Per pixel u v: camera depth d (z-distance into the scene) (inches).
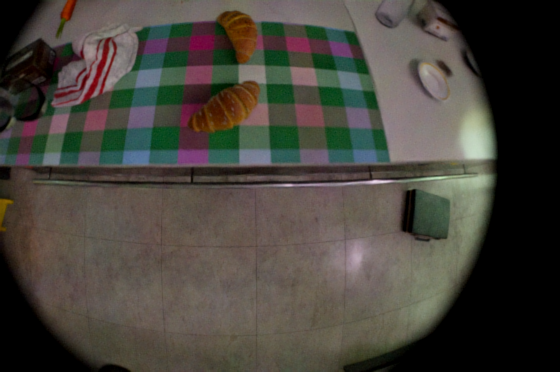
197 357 37.73
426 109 13.52
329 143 12.48
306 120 12.80
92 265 42.18
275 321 40.49
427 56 15.09
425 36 15.89
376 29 15.43
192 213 46.18
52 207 45.10
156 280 42.22
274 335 39.59
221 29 14.55
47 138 12.22
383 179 40.19
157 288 41.76
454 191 48.31
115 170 38.49
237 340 39.19
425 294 41.03
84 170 38.63
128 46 13.92
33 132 12.32
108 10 15.47
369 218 46.44
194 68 13.59
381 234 45.50
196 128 11.65
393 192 48.08
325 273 43.30
